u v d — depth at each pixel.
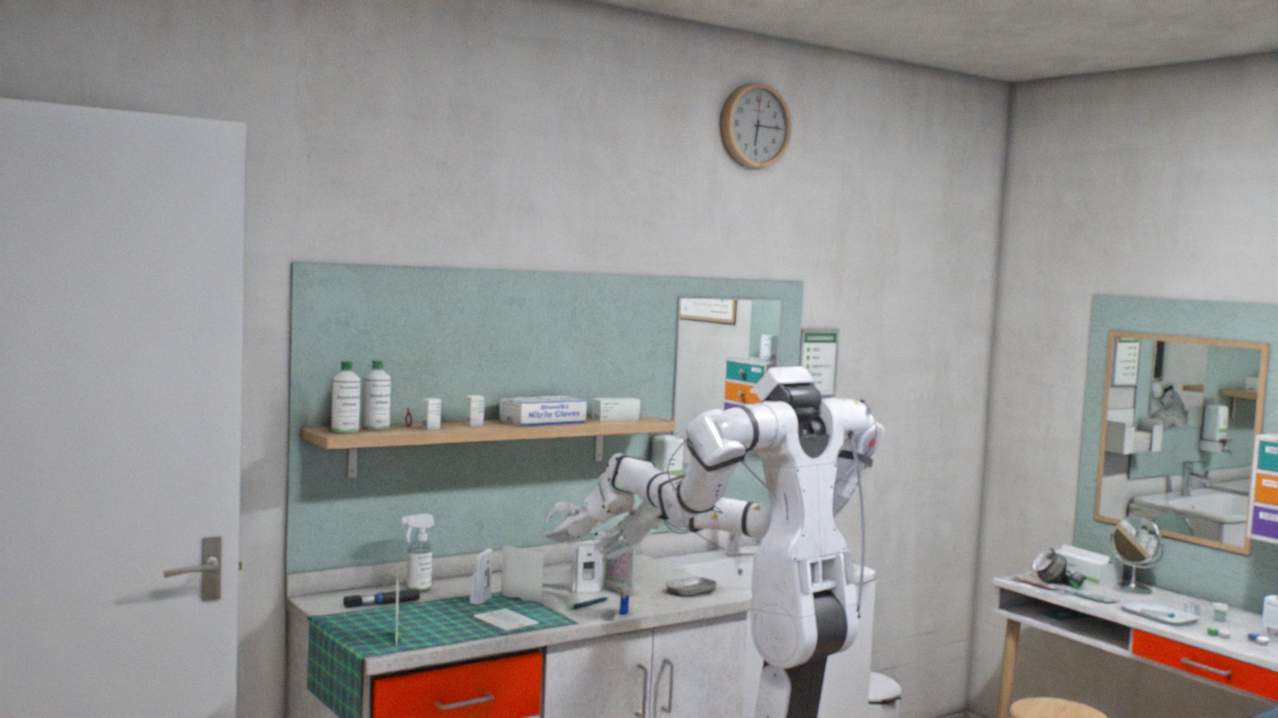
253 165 2.939
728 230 3.808
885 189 4.191
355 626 2.863
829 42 3.884
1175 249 3.980
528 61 3.344
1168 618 3.650
